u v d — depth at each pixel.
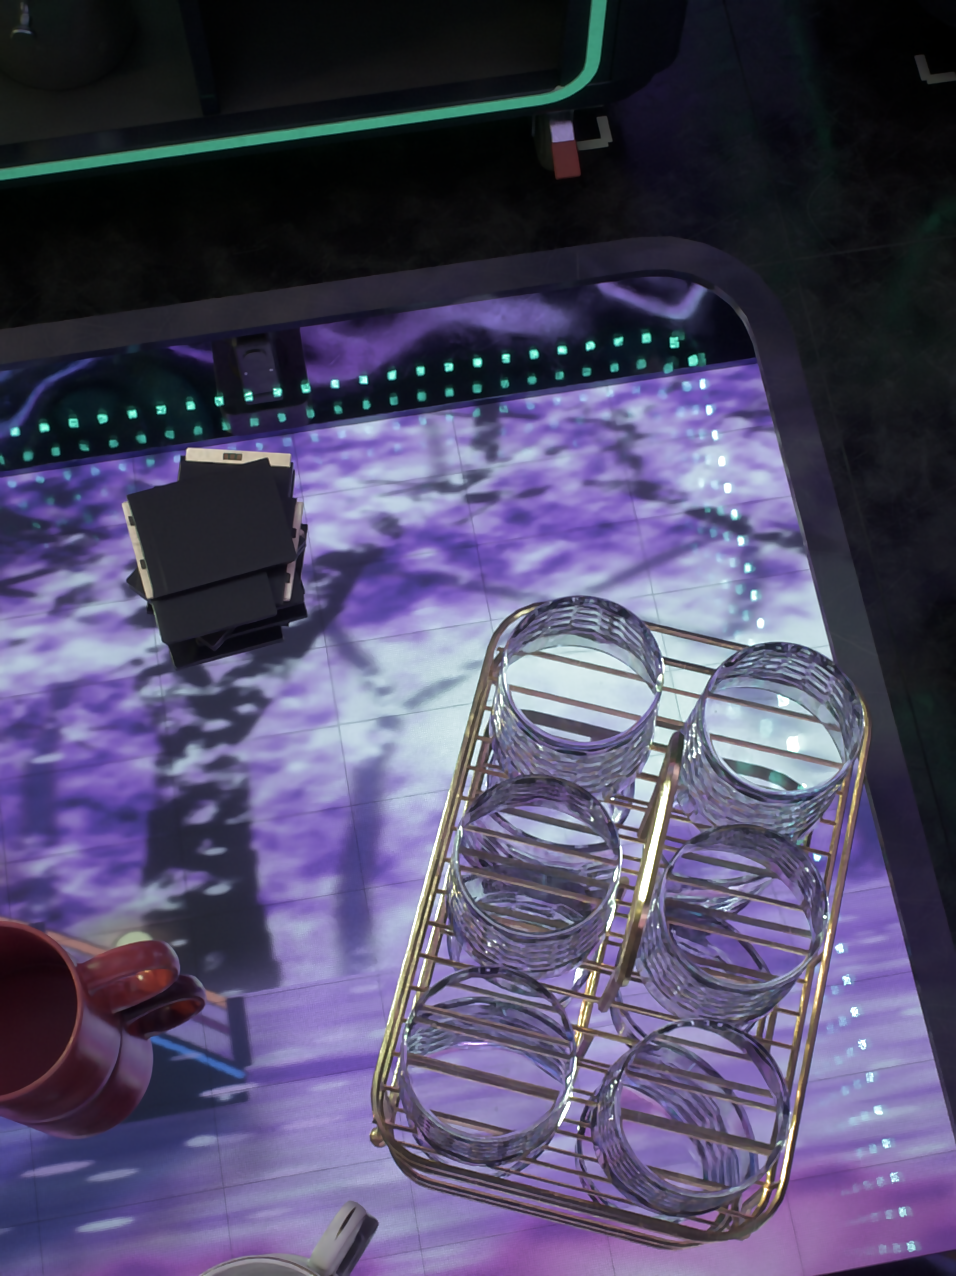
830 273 1.737
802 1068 0.806
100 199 1.751
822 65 1.816
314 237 1.741
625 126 1.788
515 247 1.741
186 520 0.961
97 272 1.725
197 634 0.945
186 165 1.765
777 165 1.776
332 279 1.726
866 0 1.843
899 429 1.683
